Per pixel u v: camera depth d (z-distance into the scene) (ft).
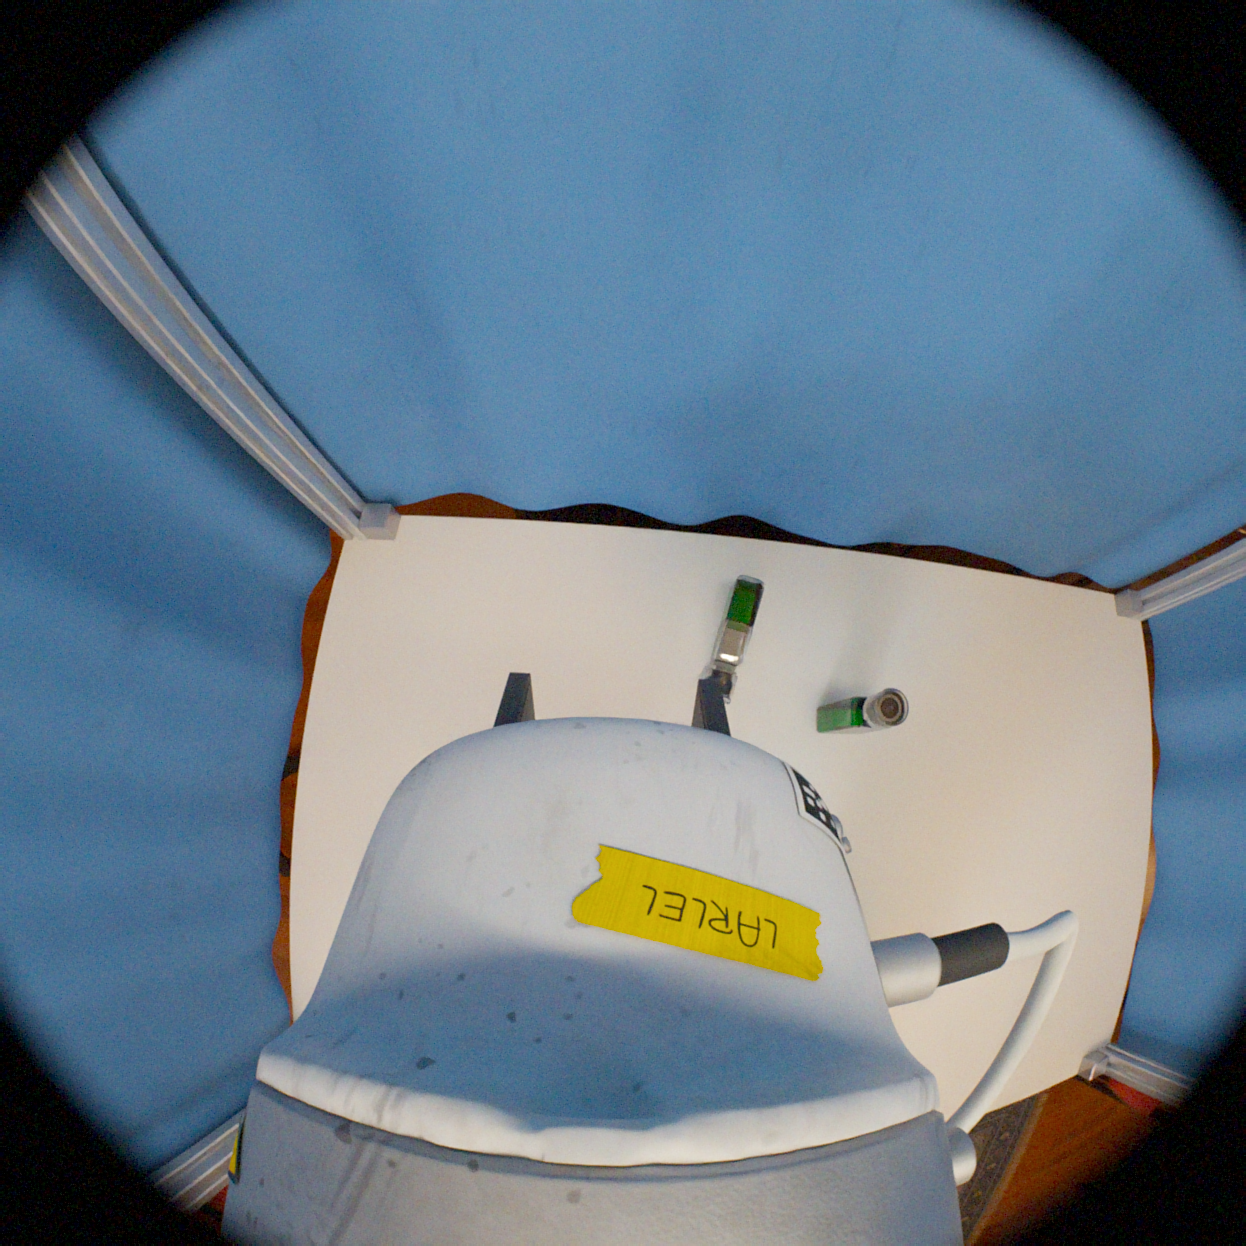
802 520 1.408
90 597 0.602
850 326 0.745
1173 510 0.914
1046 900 1.148
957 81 0.276
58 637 0.529
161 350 0.610
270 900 1.135
